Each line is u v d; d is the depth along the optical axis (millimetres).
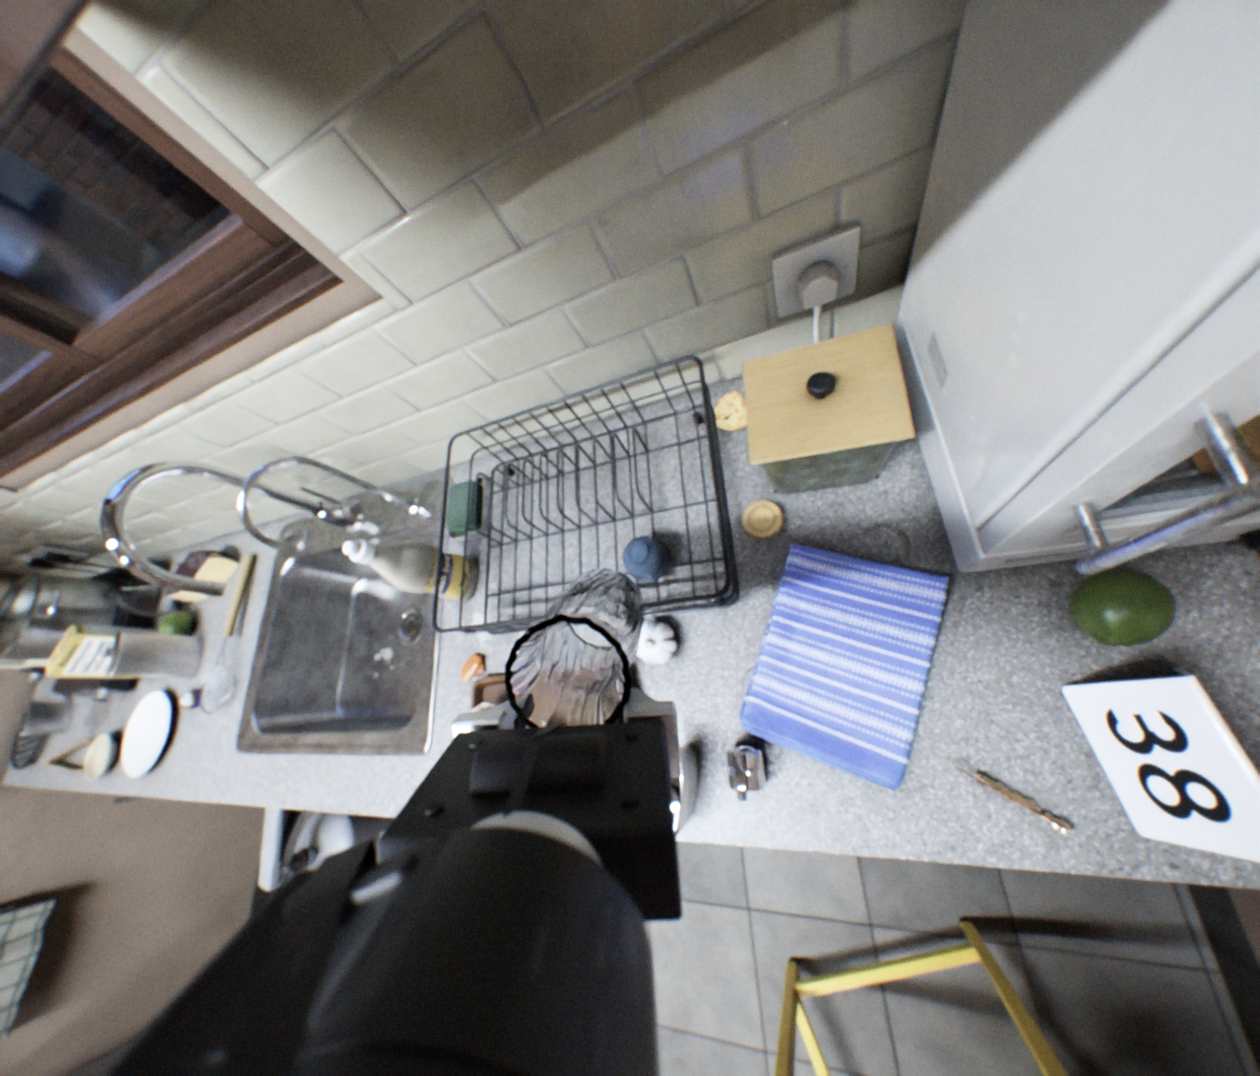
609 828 138
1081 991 932
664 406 705
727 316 549
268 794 825
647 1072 84
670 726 206
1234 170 148
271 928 101
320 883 105
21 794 1316
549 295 509
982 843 418
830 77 337
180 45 304
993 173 281
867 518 538
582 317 540
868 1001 1059
